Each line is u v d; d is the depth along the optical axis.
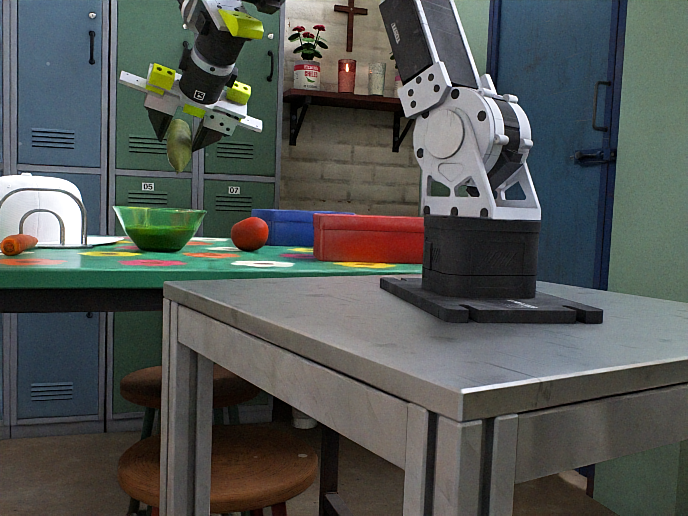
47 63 2.253
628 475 1.888
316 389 0.434
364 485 2.057
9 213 1.127
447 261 0.573
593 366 0.377
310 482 0.971
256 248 1.168
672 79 1.756
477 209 0.566
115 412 2.420
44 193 1.152
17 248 0.912
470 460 0.324
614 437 0.385
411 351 0.398
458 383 0.330
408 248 1.043
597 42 2.044
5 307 0.825
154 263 0.900
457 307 0.512
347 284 0.717
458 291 0.569
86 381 2.380
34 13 2.228
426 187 0.604
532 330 0.484
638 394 0.395
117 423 2.435
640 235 1.855
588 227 2.074
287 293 0.629
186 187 2.430
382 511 1.887
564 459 0.364
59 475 2.044
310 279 0.750
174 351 0.659
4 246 0.905
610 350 0.424
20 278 0.792
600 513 1.927
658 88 1.800
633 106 1.885
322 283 0.718
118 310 0.868
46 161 2.278
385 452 0.372
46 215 1.148
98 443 2.319
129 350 2.417
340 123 3.038
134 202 2.378
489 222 0.566
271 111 2.503
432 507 0.346
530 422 0.347
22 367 2.310
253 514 1.121
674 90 1.749
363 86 3.057
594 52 2.057
